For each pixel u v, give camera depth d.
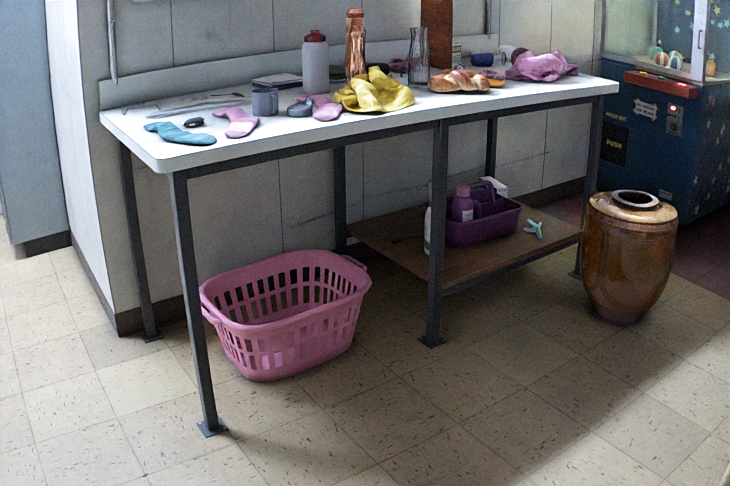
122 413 1.971
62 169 2.956
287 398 2.073
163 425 1.929
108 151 2.145
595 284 2.374
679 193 3.223
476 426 1.927
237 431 1.918
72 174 2.626
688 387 2.017
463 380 2.148
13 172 2.857
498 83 2.230
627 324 2.409
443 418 1.970
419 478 1.731
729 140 3.320
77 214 2.733
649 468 1.683
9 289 2.727
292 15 2.376
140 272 2.279
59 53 2.415
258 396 2.081
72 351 2.287
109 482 1.675
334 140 1.838
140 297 2.319
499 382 2.129
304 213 2.709
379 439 1.888
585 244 2.405
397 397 2.074
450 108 1.969
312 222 2.747
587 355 2.246
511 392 2.075
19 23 2.630
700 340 2.279
